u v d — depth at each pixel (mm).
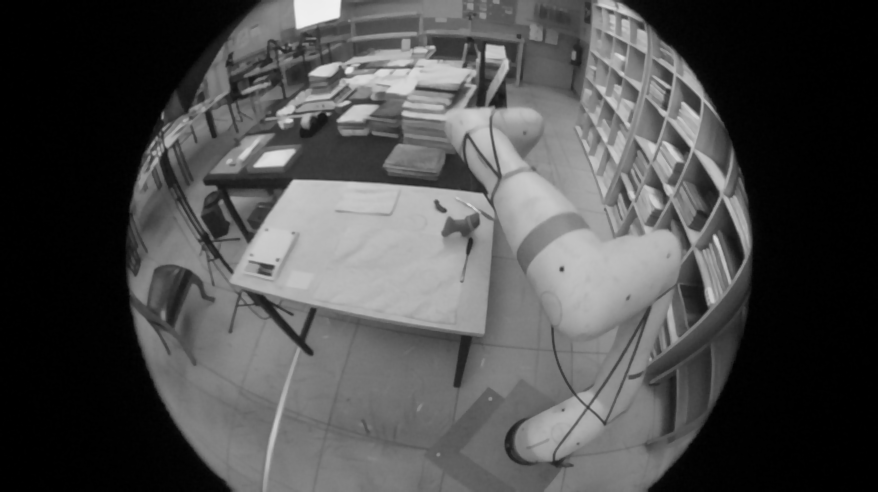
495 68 1724
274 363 1453
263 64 3023
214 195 1968
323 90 1680
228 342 1501
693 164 1010
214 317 1604
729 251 758
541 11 3173
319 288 884
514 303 1717
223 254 1953
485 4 3286
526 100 3624
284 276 912
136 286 1677
